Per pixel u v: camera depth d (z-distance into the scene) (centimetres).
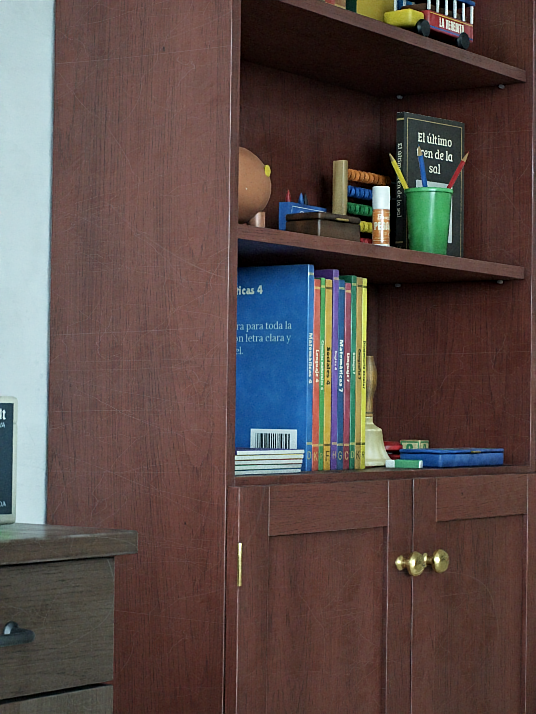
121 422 219.7
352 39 244.2
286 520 216.8
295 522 218.3
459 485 250.7
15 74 224.3
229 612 209.4
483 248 277.8
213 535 211.0
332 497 224.9
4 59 222.7
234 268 211.8
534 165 273.7
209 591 211.0
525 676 266.4
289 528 217.3
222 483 210.4
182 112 215.7
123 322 220.0
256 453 219.8
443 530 248.6
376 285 288.5
